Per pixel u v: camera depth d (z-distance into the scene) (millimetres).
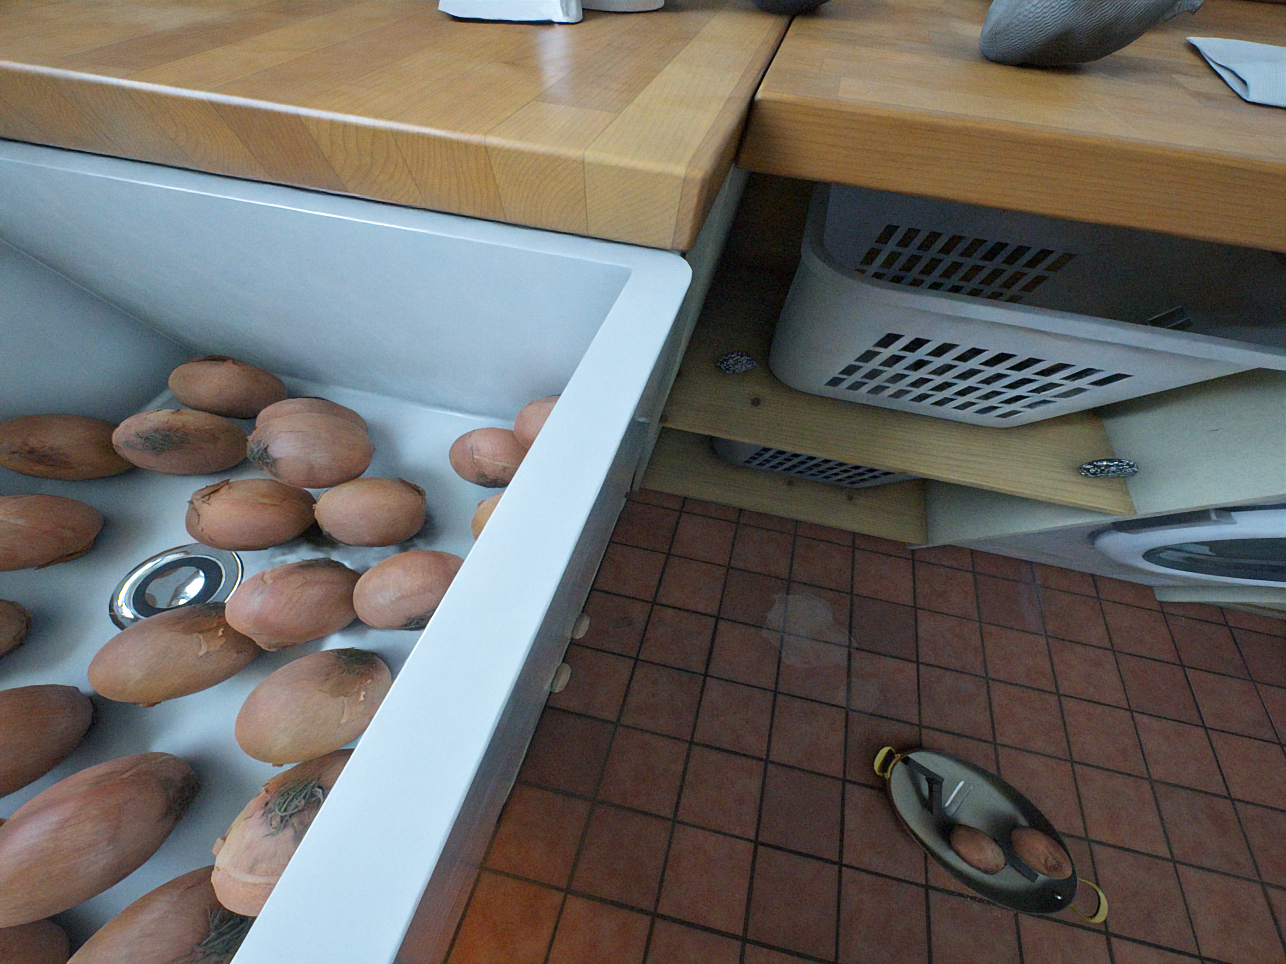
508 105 167
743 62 214
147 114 172
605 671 824
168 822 205
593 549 198
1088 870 700
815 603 920
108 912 210
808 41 243
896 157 206
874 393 653
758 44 234
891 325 448
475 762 83
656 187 155
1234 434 496
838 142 205
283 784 200
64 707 226
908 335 458
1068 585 974
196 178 196
